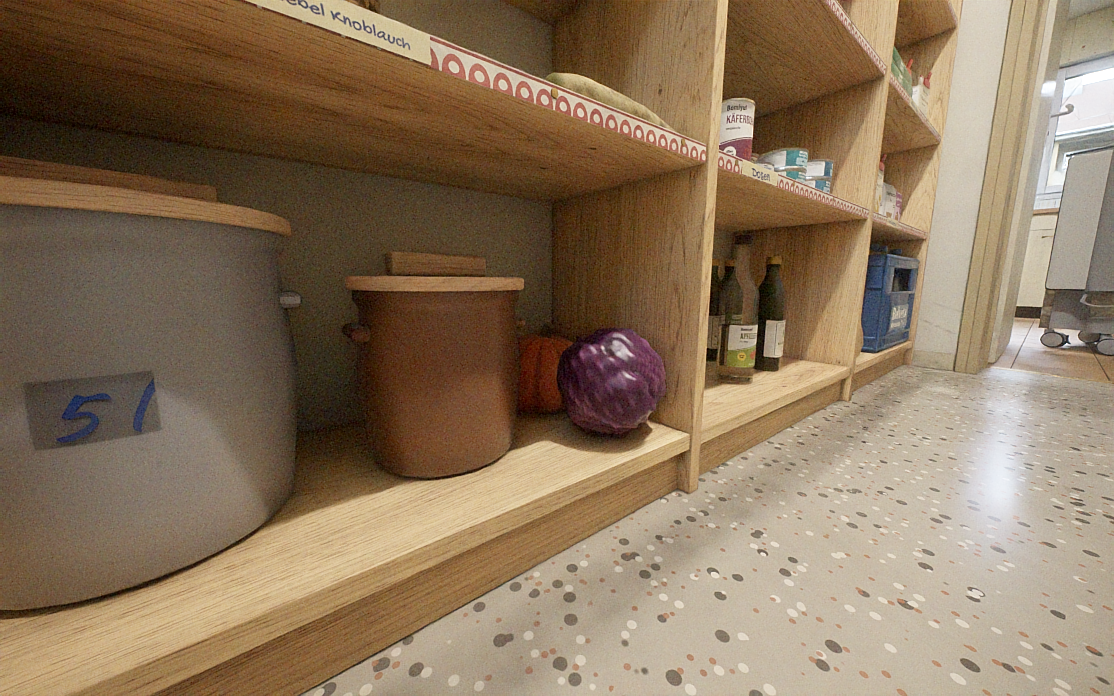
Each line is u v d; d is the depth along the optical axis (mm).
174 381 251
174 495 259
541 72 689
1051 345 1773
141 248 238
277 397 319
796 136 992
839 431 767
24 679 200
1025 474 601
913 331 1348
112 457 234
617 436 505
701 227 486
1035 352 1649
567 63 662
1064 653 311
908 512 500
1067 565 408
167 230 243
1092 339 1891
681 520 479
